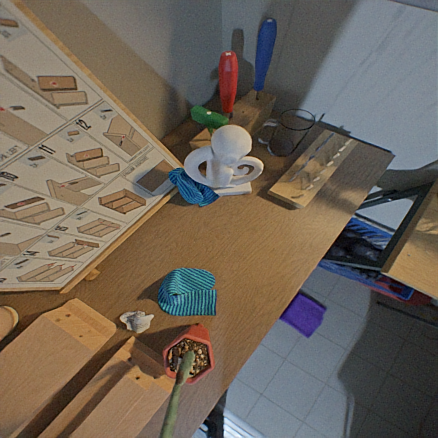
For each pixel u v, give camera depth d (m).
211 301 0.295
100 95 0.196
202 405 0.256
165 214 0.349
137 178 0.277
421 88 0.278
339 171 0.377
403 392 0.874
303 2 0.255
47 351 0.239
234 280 0.309
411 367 0.906
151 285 0.308
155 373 0.253
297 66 0.334
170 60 0.303
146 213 0.316
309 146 0.398
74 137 0.198
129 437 0.222
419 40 0.235
